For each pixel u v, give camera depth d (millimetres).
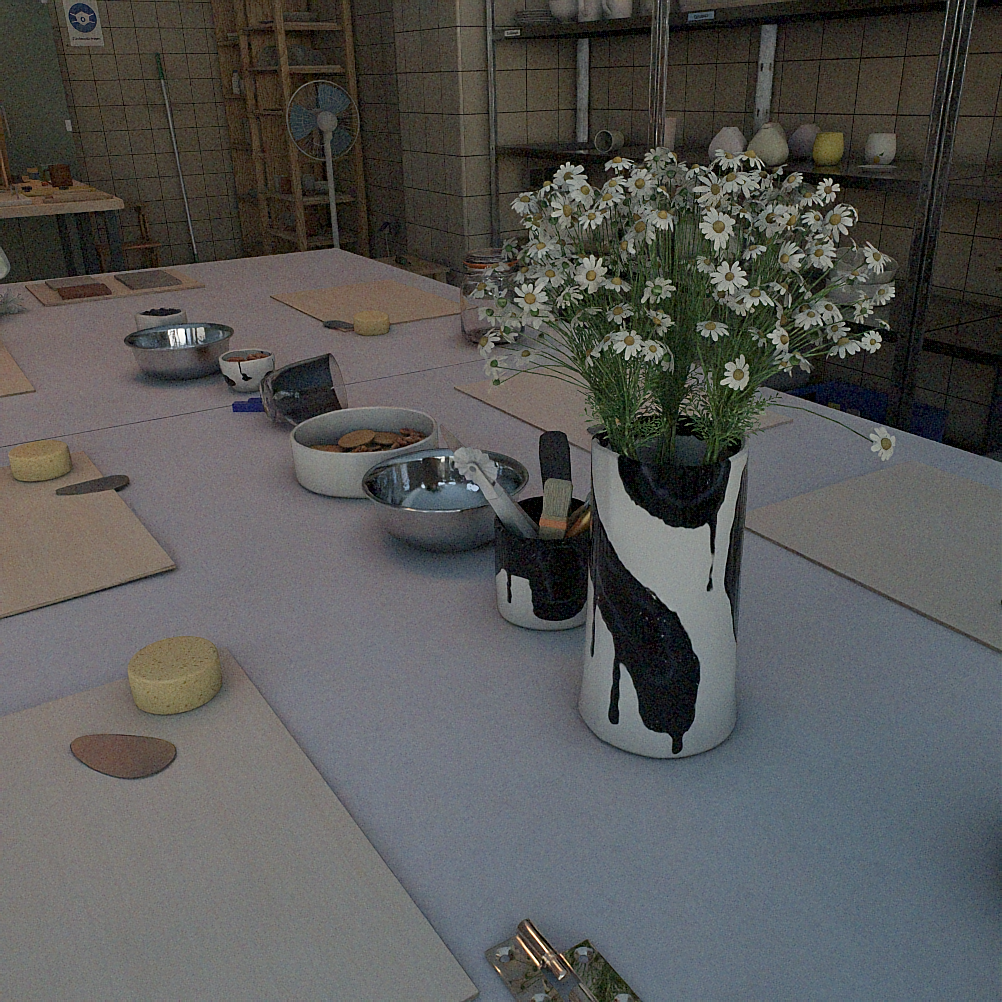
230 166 6968
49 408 1432
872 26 2841
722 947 527
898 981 505
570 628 828
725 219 506
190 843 602
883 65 2839
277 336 1803
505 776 657
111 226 3833
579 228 600
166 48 6517
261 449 1253
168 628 847
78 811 631
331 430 1218
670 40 3538
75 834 612
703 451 678
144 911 554
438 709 729
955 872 572
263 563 956
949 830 603
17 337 1839
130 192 6688
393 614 859
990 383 2776
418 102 4061
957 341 2363
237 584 918
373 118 5722
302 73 6198
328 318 1912
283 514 1063
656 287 511
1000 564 910
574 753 678
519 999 496
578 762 669
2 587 915
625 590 635
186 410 1409
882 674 757
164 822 620
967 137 2673
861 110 2933
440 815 624
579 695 718
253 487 1136
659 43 2943
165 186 6790
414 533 938
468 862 587
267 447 1259
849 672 761
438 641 816
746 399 627
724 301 521
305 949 527
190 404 1435
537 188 4080
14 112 5711
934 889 561
